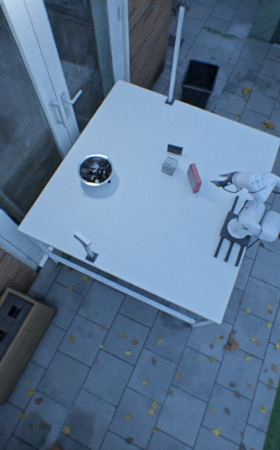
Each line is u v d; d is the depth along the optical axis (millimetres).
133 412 2083
